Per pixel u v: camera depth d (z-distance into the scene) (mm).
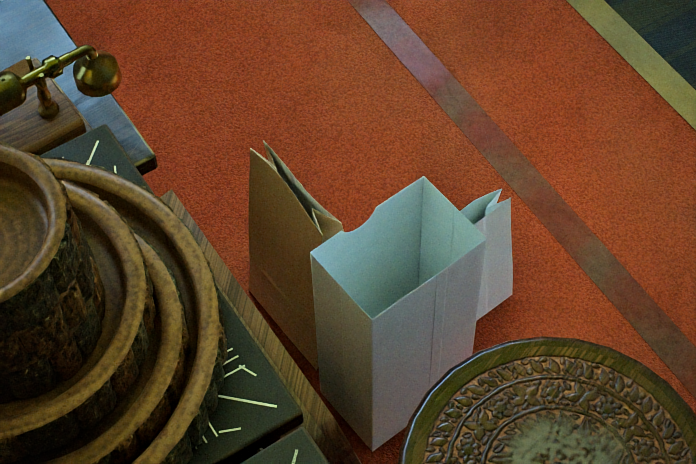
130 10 2145
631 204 1937
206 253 1325
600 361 1438
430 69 2071
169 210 1207
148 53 2098
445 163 1980
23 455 1071
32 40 1565
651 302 1851
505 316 1844
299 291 1715
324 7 2142
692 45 2089
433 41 2102
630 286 1865
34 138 1404
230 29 2121
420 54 2087
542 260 1890
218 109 2038
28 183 1046
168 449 1086
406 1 2146
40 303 1000
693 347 1814
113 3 2153
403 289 1737
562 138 2000
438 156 1987
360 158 1987
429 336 1595
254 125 2022
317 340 1668
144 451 1089
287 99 2046
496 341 1825
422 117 2025
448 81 2059
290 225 1642
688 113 2019
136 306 1098
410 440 1393
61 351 1055
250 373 1168
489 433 1397
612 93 2043
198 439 1125
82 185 1233
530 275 1878
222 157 1992
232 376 1167
